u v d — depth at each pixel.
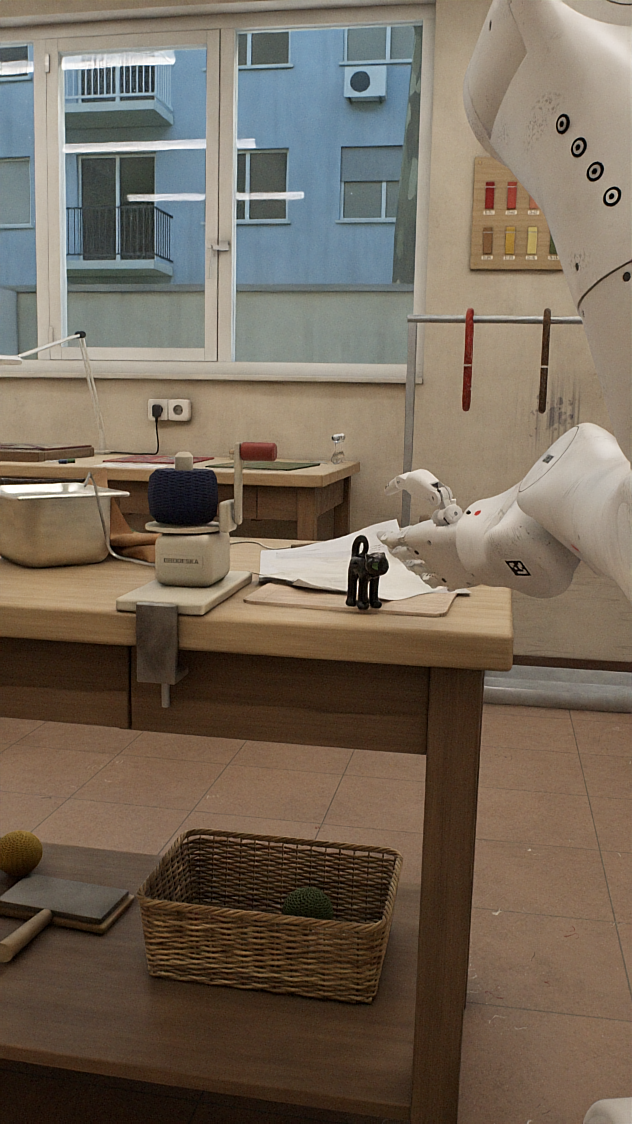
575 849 2.243
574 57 0.406
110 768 2.681
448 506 0.879
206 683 1.087
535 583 0.776
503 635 0.978
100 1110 1.370
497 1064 1.490
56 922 1.487
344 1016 1.284
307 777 2.651
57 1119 1.349
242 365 3.878
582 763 2.800
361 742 1.065
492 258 3.537
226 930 1.310
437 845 1.055
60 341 3.616
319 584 1.197
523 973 1.738
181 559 1.103
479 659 0.984
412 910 1.564
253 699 1.080
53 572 1.272
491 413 3.639
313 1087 1.145
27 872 1.635
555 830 2.345
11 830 2.274
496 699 3.352
